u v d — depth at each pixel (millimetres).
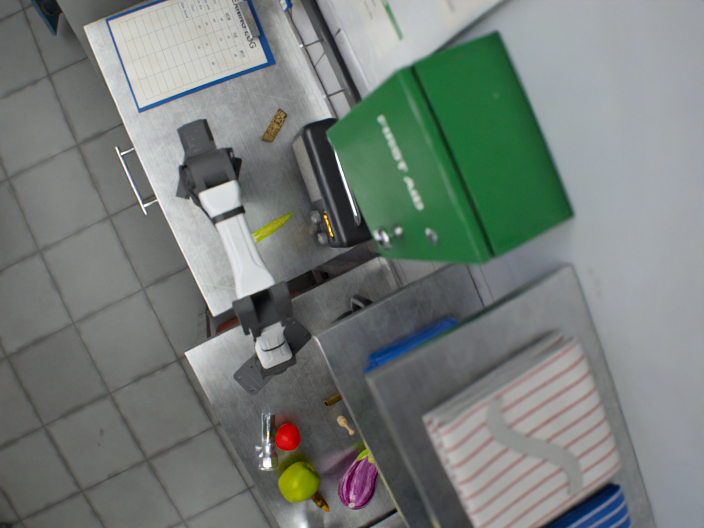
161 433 2134
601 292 637
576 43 495
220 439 2193
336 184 1127
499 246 594
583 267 650
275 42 1243
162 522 2137
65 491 2038
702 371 522
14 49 1954
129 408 2102
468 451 595
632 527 705
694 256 474
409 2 701
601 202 569
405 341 918
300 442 1313
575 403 633
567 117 558
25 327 1996
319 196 1148
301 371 1356
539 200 605
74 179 2033
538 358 628
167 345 2136
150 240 2112
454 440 587
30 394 2003
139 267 2104
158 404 2130
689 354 532
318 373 1366
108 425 2081
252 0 1227
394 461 932
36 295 2005
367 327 914
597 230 595
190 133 950
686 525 647
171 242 2132
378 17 798
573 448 636
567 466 634
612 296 620
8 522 1976
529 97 601
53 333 2024
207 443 2180
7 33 1943
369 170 779
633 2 411
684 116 419
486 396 607
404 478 937
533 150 602
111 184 2070
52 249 2018
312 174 1139
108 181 2066
